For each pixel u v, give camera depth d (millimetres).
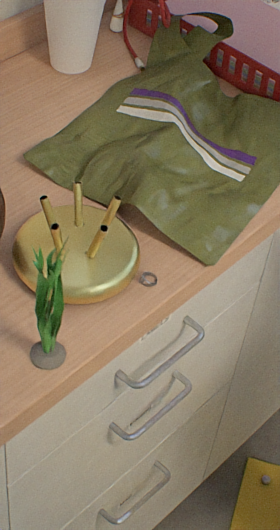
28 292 1020
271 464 1918
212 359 1366
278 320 1520
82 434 1139
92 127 1219
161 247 1088
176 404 1230
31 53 1345
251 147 1210
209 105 1277
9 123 1224
